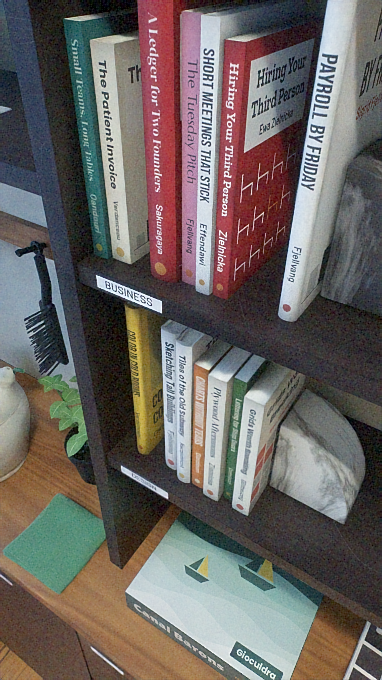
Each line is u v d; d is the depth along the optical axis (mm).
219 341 594
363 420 799
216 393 558
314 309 474
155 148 426
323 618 904
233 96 371
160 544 931
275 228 525
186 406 606
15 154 525
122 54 415
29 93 432
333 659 855
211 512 673
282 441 637
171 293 491
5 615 1258
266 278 515
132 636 876
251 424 560
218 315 465
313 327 453
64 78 435
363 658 802
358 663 797
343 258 452
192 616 836
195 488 701
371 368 411
